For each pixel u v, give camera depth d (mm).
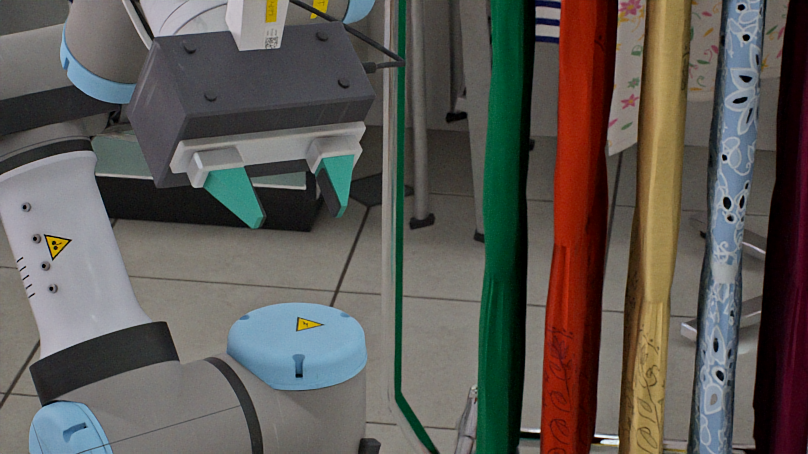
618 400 3278
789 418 2472
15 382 3310
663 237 2425
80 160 1468
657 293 2453
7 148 1454
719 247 2421
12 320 3485
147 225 3803
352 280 3622
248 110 1138
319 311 1530
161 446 1427
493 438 2535
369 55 4158
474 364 3372
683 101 2420
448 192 3940
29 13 4205
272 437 1468
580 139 2403
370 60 4161
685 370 3362
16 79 1458
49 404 1457
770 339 2574
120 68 1296
